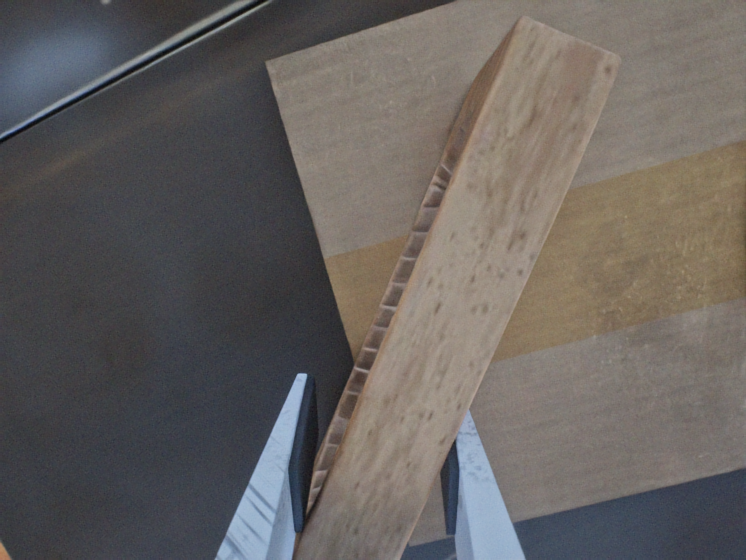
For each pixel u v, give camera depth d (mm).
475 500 111
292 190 196
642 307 191
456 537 127
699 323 191
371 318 197
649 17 179
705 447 197
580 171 186
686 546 206
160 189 199
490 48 183
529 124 115
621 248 189
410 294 120
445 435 124
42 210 202
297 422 135
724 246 187
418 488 126
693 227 187
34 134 198
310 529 128
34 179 200
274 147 195
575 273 191
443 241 118
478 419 200
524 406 198
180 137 196
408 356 122
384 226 192
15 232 204
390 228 192
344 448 125
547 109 114
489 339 120
